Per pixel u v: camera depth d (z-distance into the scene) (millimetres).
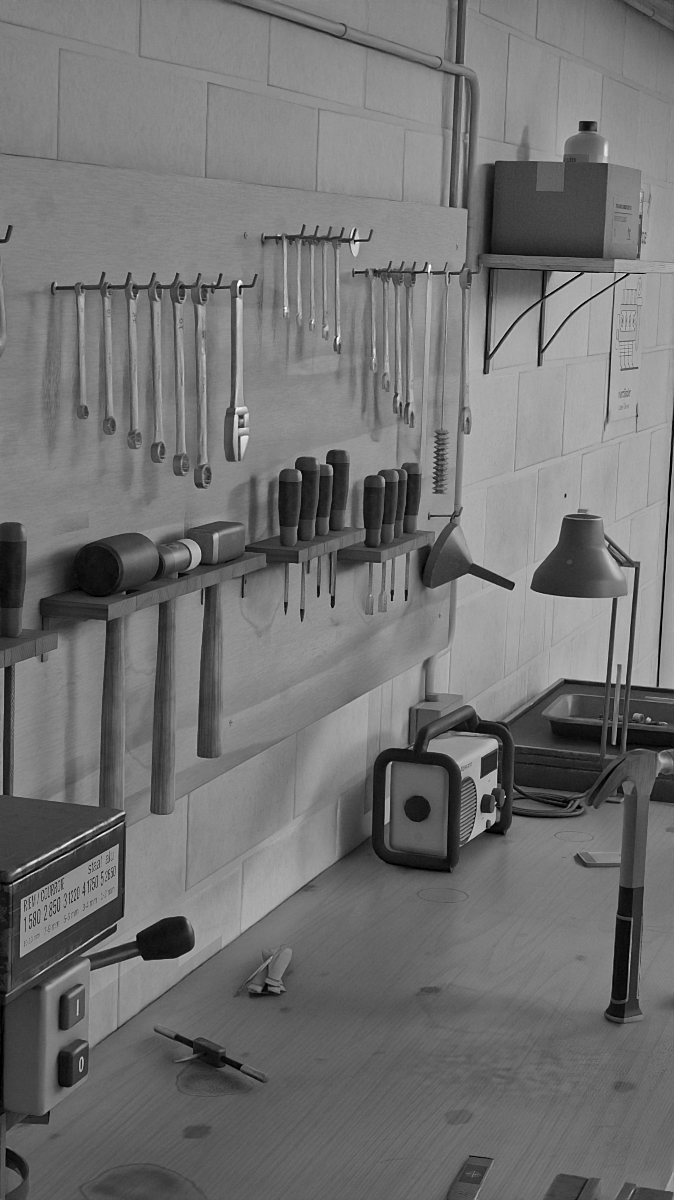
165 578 2373
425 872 3288
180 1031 2580
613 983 2672
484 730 3501
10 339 2099
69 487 2250
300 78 2909
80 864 1286
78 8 2269
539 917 3083
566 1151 2274
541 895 3191
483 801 3418
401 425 3335
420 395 3417
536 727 4093
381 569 3300
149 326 2407
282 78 2845
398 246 3243
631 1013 2669
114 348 2325
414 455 3414
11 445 2120
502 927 3031
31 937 1230
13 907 1207
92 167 2237
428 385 3454
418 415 3416
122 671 2284
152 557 2287
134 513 2412
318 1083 2434
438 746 3412
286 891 3136
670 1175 2224
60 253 2185
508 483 4170
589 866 3353
